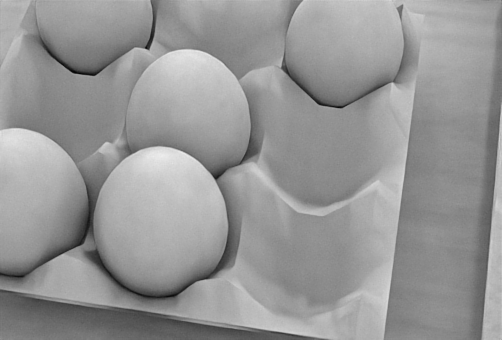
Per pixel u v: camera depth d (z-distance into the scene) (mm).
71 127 451
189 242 369
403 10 452
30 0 509
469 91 474
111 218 370
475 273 416
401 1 509
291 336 372
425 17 503
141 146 406
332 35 419
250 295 382
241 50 473
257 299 391
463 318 404
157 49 462
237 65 473
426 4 508
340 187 435
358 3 416
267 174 421
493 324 368
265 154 427
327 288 403
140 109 401
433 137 458
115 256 375
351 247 400
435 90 475
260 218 402
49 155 375
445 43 492
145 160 367
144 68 434
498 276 379
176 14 467
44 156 373
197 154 401
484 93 474
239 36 473
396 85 436
